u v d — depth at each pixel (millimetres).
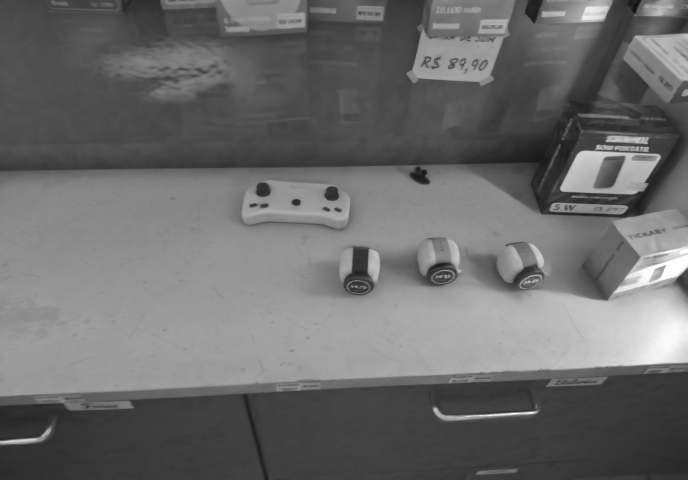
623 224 603
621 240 594
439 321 607
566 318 617
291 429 686
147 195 730
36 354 558
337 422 679
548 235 708
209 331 586
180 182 751
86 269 638
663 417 932
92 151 737
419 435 739
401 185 766
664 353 590
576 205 720
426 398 638
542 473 942
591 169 668
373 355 573
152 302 609
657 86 443
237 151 754
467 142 772
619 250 599
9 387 532
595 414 723
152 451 712
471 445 789
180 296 616
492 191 765
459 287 642
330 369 559
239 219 706
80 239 670
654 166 662
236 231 691
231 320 596
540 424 738
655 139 629
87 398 543
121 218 698
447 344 586
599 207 722
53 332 577
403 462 831
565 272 665
